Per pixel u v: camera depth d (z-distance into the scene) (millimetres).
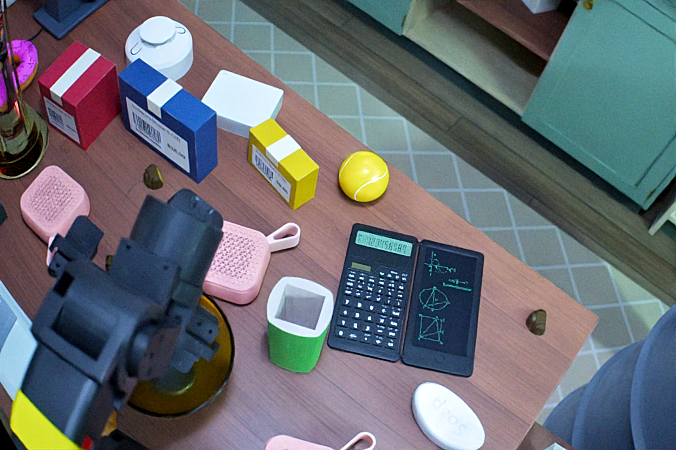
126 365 333
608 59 1887
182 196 491
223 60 931
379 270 804
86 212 710
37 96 794
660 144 1959
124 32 908
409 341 759
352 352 733
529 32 2061
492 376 769
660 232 2220
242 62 939
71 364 301
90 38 882
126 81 734
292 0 2378
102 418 317
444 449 700
